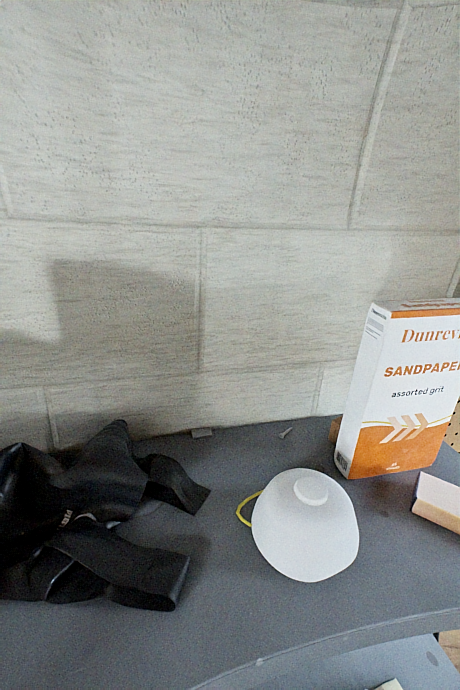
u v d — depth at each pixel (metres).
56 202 0.393
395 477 0.516
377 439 0.481
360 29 0.407
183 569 0.366
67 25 0.347
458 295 0.603
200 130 0.400
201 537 0.413
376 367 0.426
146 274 0.450
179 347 0.506
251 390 0.574
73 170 0.385
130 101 0.374
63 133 0.371
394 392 0.451
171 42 0.366
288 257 0.493
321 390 0.615
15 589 0.358
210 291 0.483
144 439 0.558
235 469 0.507
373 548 0.418
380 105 0.443
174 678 0.312
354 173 0.467
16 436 0.499
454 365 0.458
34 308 0.433
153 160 0.400
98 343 0.472
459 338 0.440
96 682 0.311
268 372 0.568
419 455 0.521
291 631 0.341
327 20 0.396
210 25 0.370
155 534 0.413
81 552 0.368
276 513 0.390
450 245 0.556
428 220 0.526
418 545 0.427
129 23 0.355
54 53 0.350
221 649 0.327
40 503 0.407
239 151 0.419
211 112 0.396
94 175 0.391
